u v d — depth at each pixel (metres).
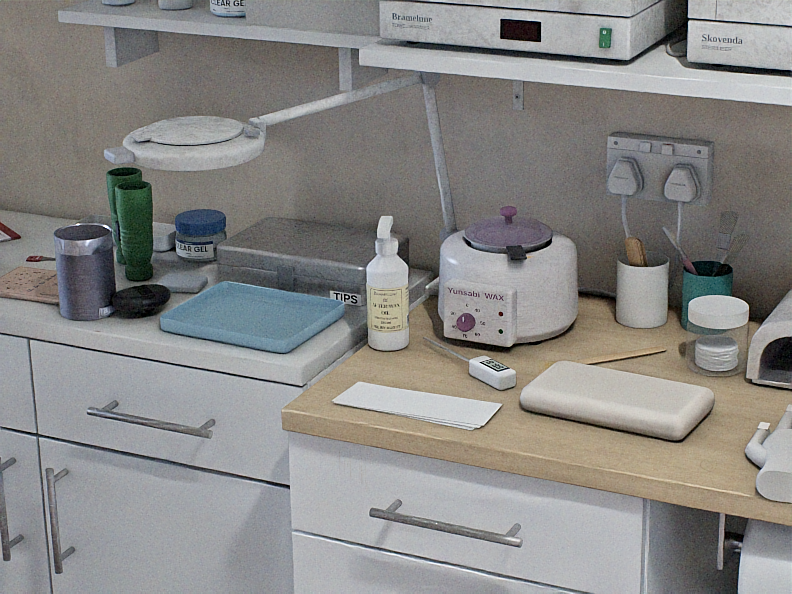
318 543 2.385
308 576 2.409
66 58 3.009
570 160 2.669
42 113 3.066
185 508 2.624
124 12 2.750
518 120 2.686
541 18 2.283
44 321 2.633
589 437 2.228
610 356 2.460
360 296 2.658
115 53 2.791
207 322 2.609
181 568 2.664
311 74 2.815
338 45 2.583
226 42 2.863
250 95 2.875
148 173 3.010
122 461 2.648
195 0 2.826
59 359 2.639
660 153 2.568
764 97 2.169
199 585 2.659
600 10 2.246
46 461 2.714
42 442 2.705
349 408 2.324
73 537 2.739
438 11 2.342
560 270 2.489
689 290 2.526
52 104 3.051
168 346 2.541
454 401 2.329
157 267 2.844
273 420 2.505
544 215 2.716
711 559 2.476
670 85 2.216
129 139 2.421
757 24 2.190
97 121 3.022
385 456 2.294
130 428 2.622
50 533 2.757
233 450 2.552
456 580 2.307
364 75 2.660
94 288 2.617
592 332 2.553
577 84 2.269
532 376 2.410
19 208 3.154
